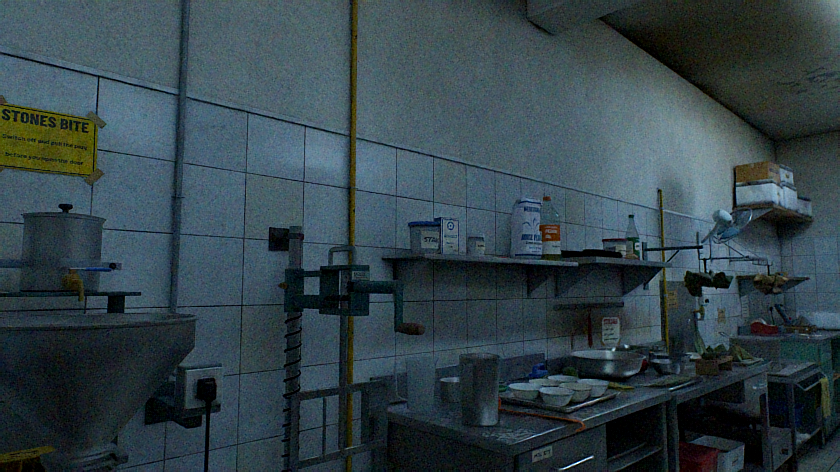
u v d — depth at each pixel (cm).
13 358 72.6
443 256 182.8
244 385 154.7
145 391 86.0
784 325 486.7
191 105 149.5
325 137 179.9
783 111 492.9
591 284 296.2
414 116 209.7
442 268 214.9
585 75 307.1
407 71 208.6
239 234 156.7
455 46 229.5
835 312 510.9
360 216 188.0
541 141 270.9
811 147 570.9
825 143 562.1
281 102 169.2
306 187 173.5
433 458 165.8
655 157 367.9
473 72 236.8
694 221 411.0
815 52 369.0
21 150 121.8
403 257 184.5
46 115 125.5
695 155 421.9
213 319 149.8
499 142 246.6
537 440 148.0
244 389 154.7
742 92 445.0
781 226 576.2
